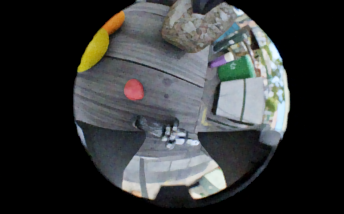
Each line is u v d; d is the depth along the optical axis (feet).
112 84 0.208
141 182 0.366
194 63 0.384
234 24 1.717
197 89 0.397
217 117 4.580
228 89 3.315
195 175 4.270
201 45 0.188
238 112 2.549
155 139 0.302
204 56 0.421
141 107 0.273
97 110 0.171
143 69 0.266
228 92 3.285
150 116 0.291
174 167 3.264
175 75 0.340
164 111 0.319
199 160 4.186
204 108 3.930
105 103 0.195
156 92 0.299
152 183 2.532
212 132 0.196
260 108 1.628
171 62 0.323
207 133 0.220
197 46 0.198
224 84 3.618
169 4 0.231
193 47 0.212
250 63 2.340
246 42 2.480
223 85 3.675
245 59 2.413
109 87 0.201
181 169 3.500
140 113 0.271
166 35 0.183
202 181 4.315
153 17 0.236
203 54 0.417
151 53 0.275
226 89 3.438
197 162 4.116
